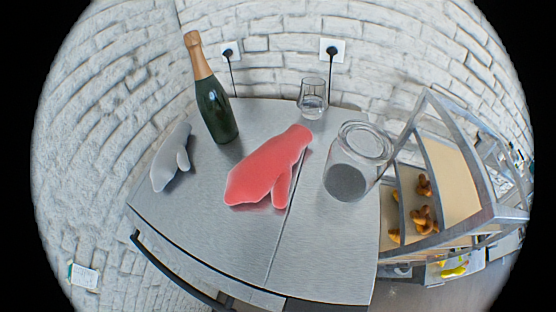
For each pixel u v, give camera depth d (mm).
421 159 613
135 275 359
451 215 186
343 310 170
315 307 181
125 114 326
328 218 281
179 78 520
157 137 507
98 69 152
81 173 179
